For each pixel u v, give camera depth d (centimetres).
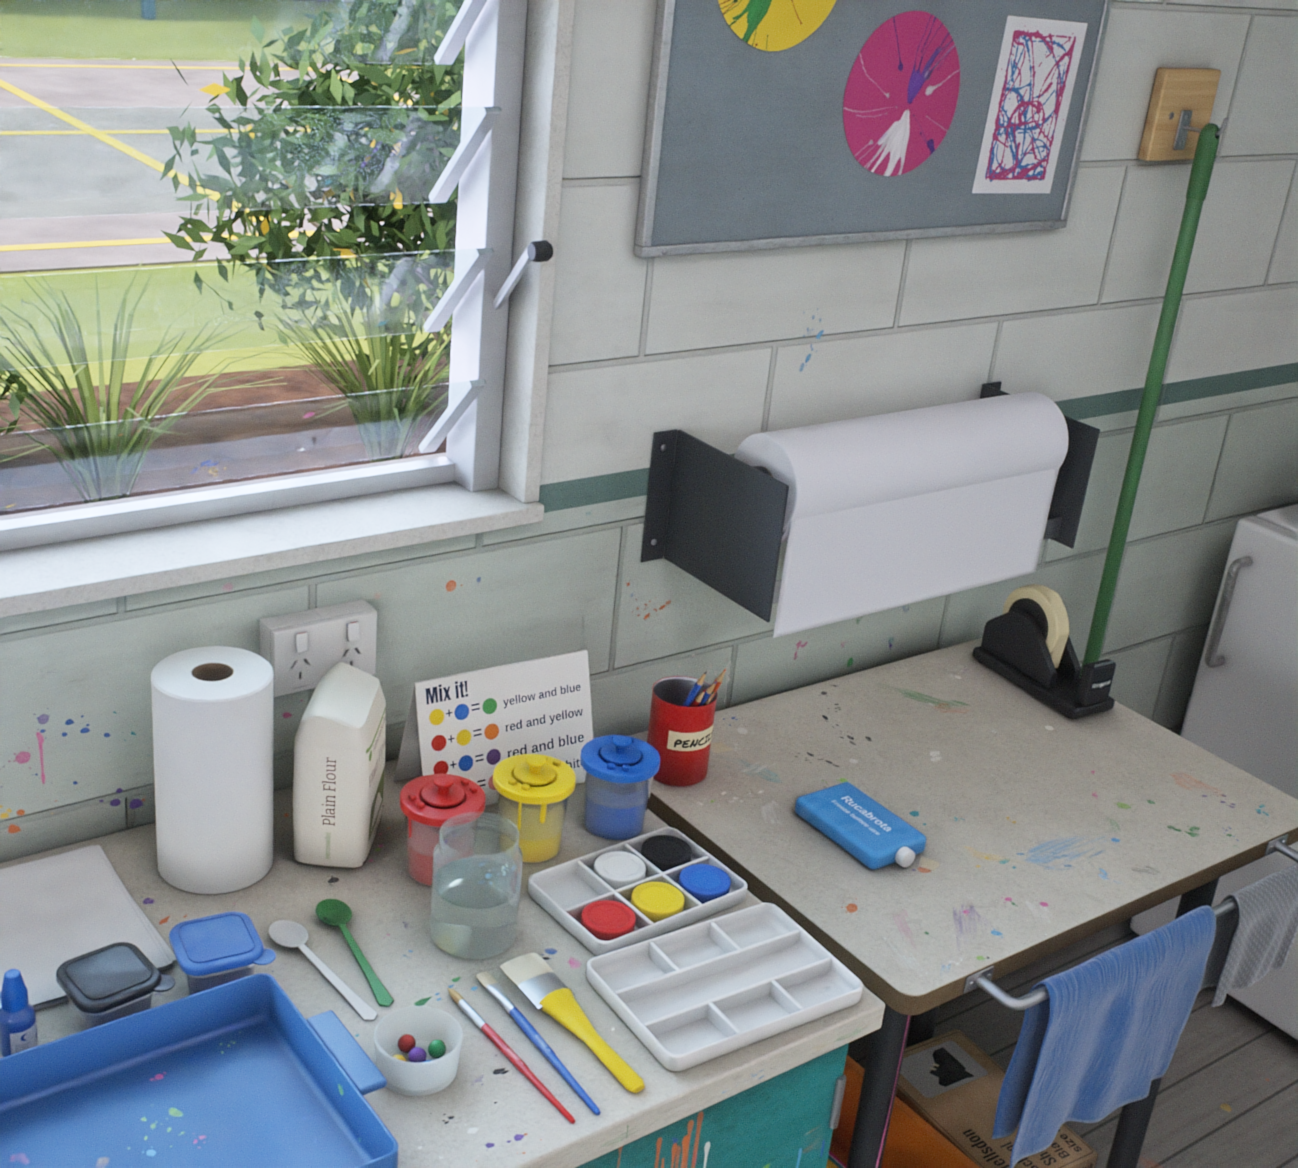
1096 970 164.9
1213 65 219.7
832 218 187.1
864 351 200.9
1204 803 197.1
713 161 173.5
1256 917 181.1
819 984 150.5
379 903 155.9
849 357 199.7
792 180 181.2
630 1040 141.2
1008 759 202.5
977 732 208.3
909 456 186.6
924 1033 249.9
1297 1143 248.3
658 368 182.0
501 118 162.7
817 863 176.8
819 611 188.0
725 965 151.0
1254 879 267.1
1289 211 244.0
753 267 184.6
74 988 132.1
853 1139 178.6
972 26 188.5
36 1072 127.2
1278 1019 268.2
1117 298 227.2
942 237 201.2
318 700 155.8
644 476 187.1
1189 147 220.5
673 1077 137.4
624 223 171.3
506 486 179.4
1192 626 275.1
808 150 180.9
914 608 227.2
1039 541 208.7
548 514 180.7
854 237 190.0
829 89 179.3
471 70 163.6
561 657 176.4
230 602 160.6
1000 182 201.6
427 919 154.3
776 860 176.6
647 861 163.6
